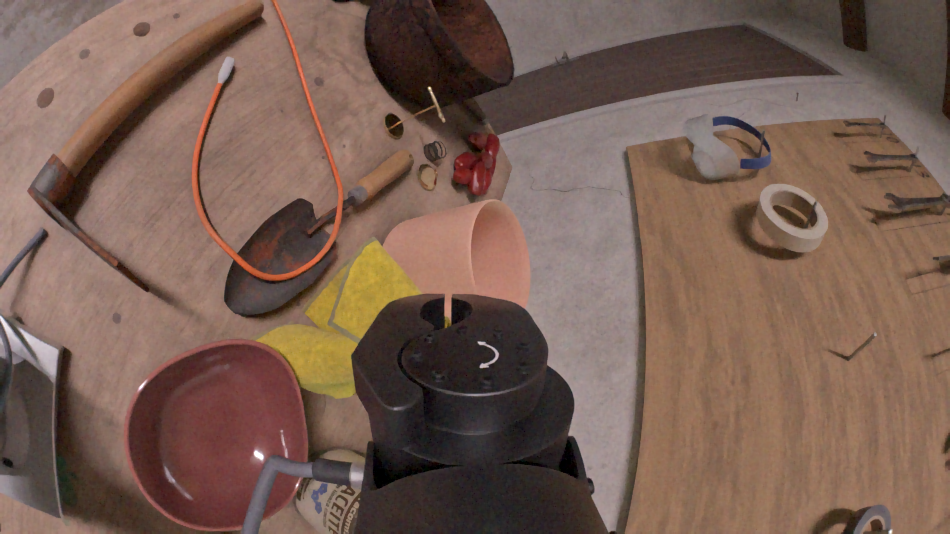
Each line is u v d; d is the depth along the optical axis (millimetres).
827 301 211
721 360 266
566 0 1252
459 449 66
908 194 146
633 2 1135
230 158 234
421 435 69
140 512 93
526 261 420
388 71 388
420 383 74
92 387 99
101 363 112
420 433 69
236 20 198
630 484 247
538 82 1285
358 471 88
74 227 76
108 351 120
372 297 216
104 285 125
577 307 439
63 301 88
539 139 858
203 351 164
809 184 304
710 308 311
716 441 216
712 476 195
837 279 213
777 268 281
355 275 224
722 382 251
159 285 170
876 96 253
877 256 175
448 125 567
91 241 85
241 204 245
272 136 274
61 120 74
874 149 224
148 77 132
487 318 120
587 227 535
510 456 64
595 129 751
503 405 72
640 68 920
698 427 237
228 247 208
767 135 411
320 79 326
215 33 181
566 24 1364
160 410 141
